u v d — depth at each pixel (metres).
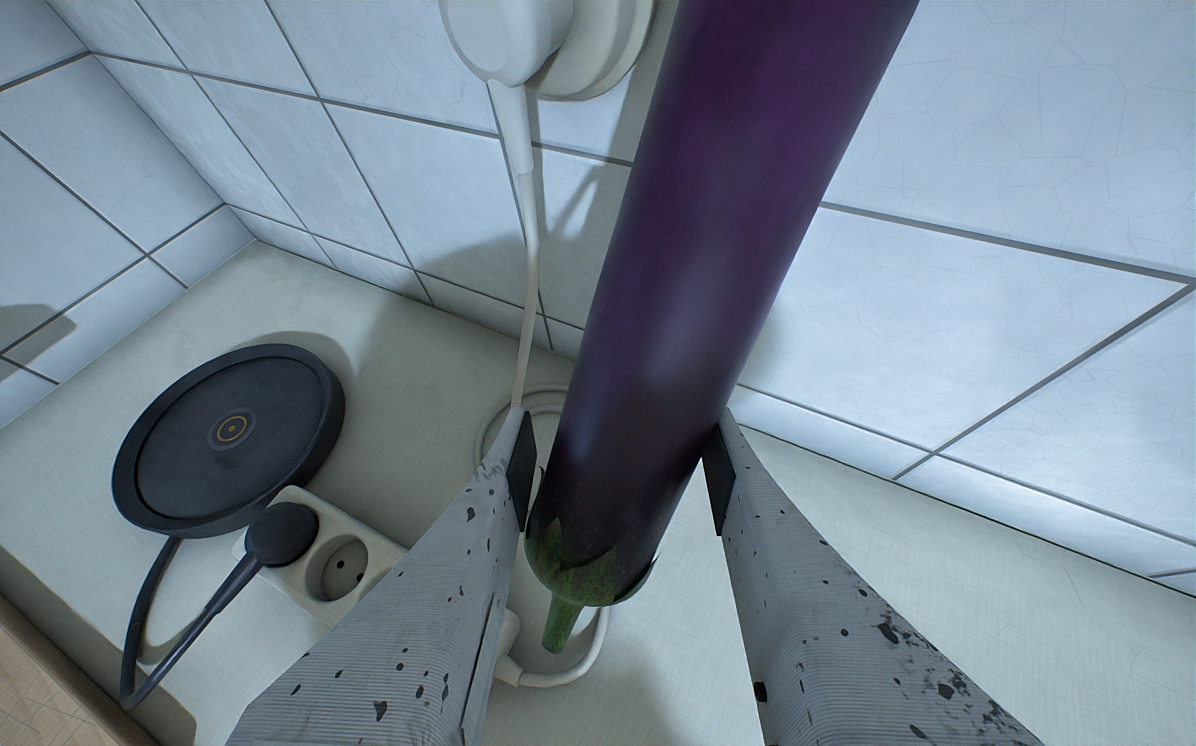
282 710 0.050
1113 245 0.150
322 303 0.467
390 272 0.439
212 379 0.398
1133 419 0.195
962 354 0.210
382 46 0.228
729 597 0.282
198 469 0.347
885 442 0.287
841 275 0.207
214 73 0.316
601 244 0.267
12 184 0.363
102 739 0.250
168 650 0.290
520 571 0.300
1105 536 0.260
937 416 0.248
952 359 0.215
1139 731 0.232
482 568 0.069
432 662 0.054
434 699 0.052
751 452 0.085
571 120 0.210
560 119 0.213
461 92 0.227
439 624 0.058
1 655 0.280
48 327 0.411
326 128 0.304
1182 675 0.243
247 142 0.370
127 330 0.464
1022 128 0.138
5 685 0.270
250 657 0.284
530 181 0.189
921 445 0.273
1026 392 0.210
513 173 0.255
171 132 0.423
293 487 0.306
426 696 0.051
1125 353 0.175
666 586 0.288
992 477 0.266
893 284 0.199
